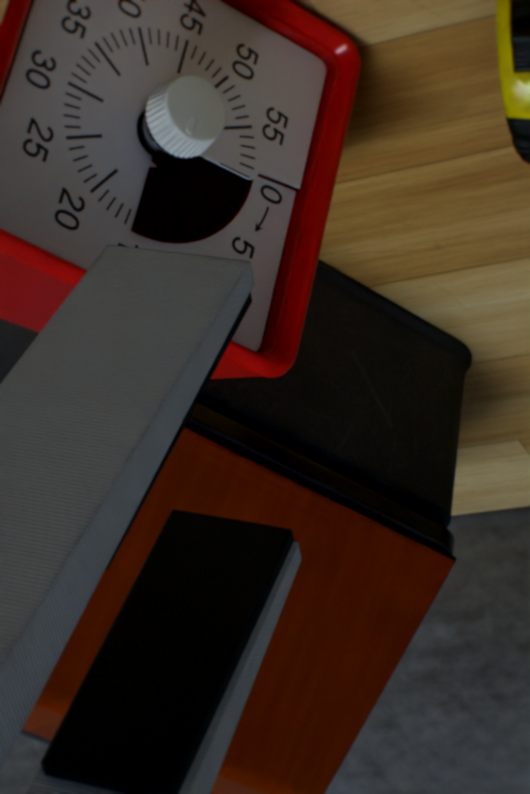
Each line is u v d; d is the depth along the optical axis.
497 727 0.530
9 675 0.121
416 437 0.462
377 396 0.458
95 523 0.132
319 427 0.442
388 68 0.394
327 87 0.385
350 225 0.445
